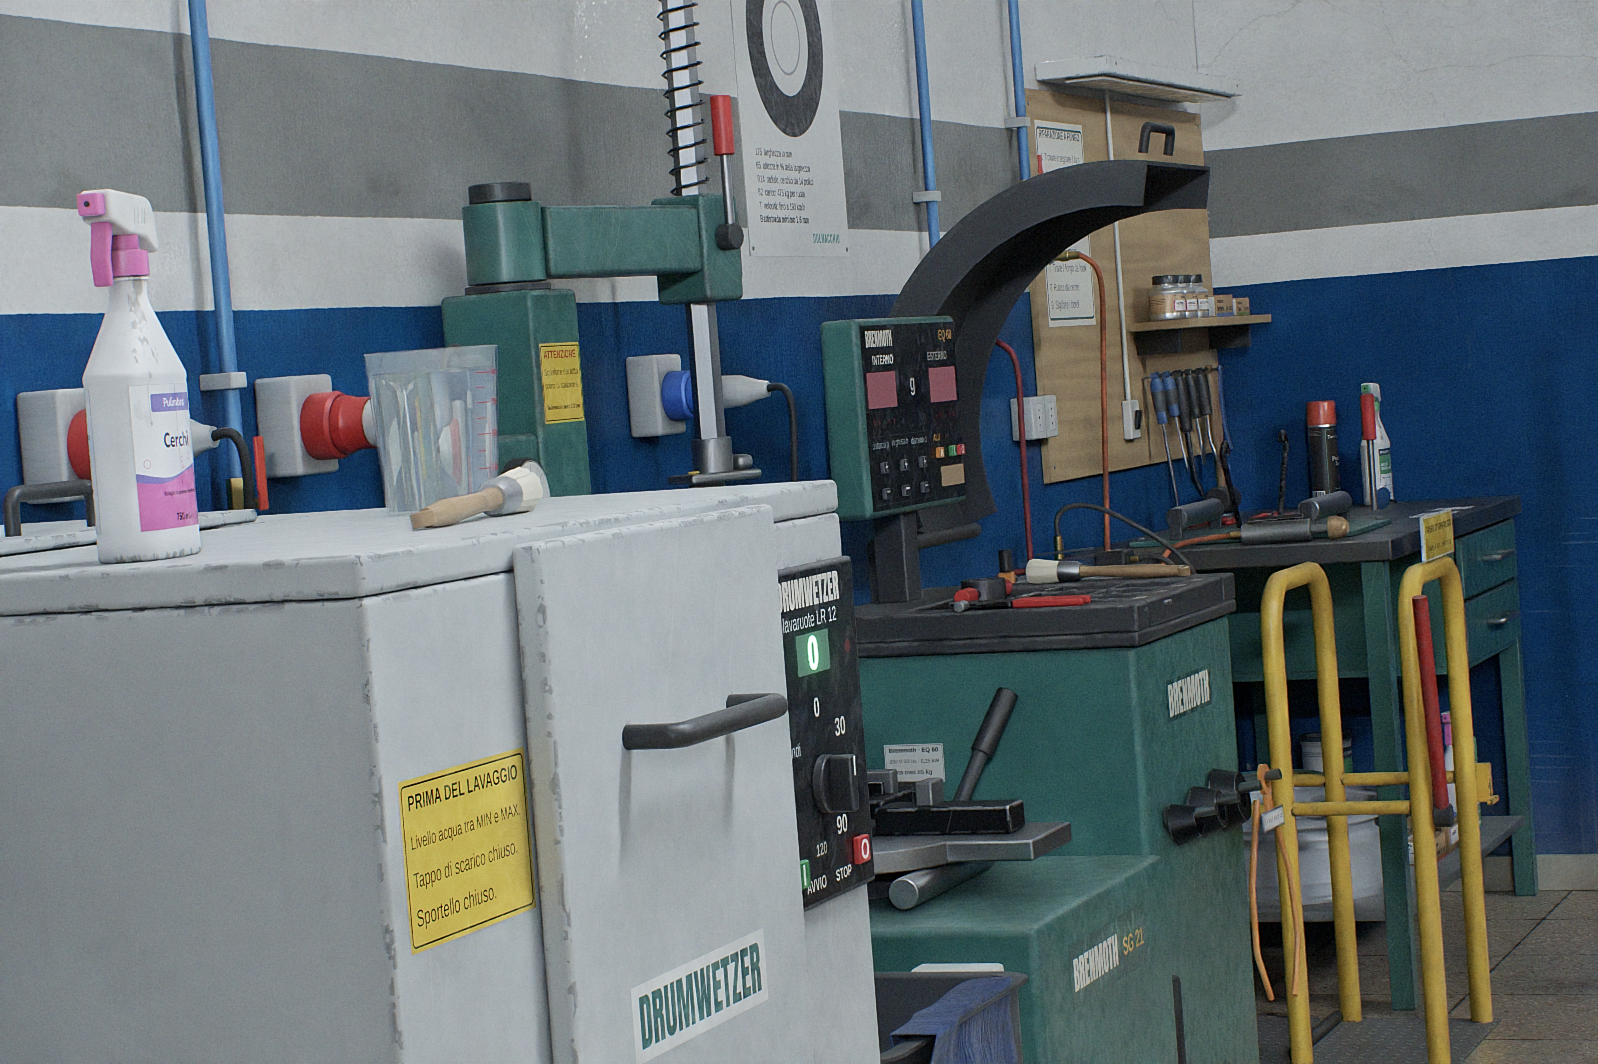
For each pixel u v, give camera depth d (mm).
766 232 5340
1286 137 7647
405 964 2341
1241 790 5024
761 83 5353
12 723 2429
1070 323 6703
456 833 2417
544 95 4649
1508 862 7562
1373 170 7578
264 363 3941
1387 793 6322
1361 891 6560
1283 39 7634
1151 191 5641
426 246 4316
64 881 2422
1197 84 7152
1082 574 5240
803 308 5470
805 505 3049
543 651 2507
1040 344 6527
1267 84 7655
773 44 5407
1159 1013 4237
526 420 4231
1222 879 5080
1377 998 6474
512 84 4562
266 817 2355
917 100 6011
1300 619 6998
